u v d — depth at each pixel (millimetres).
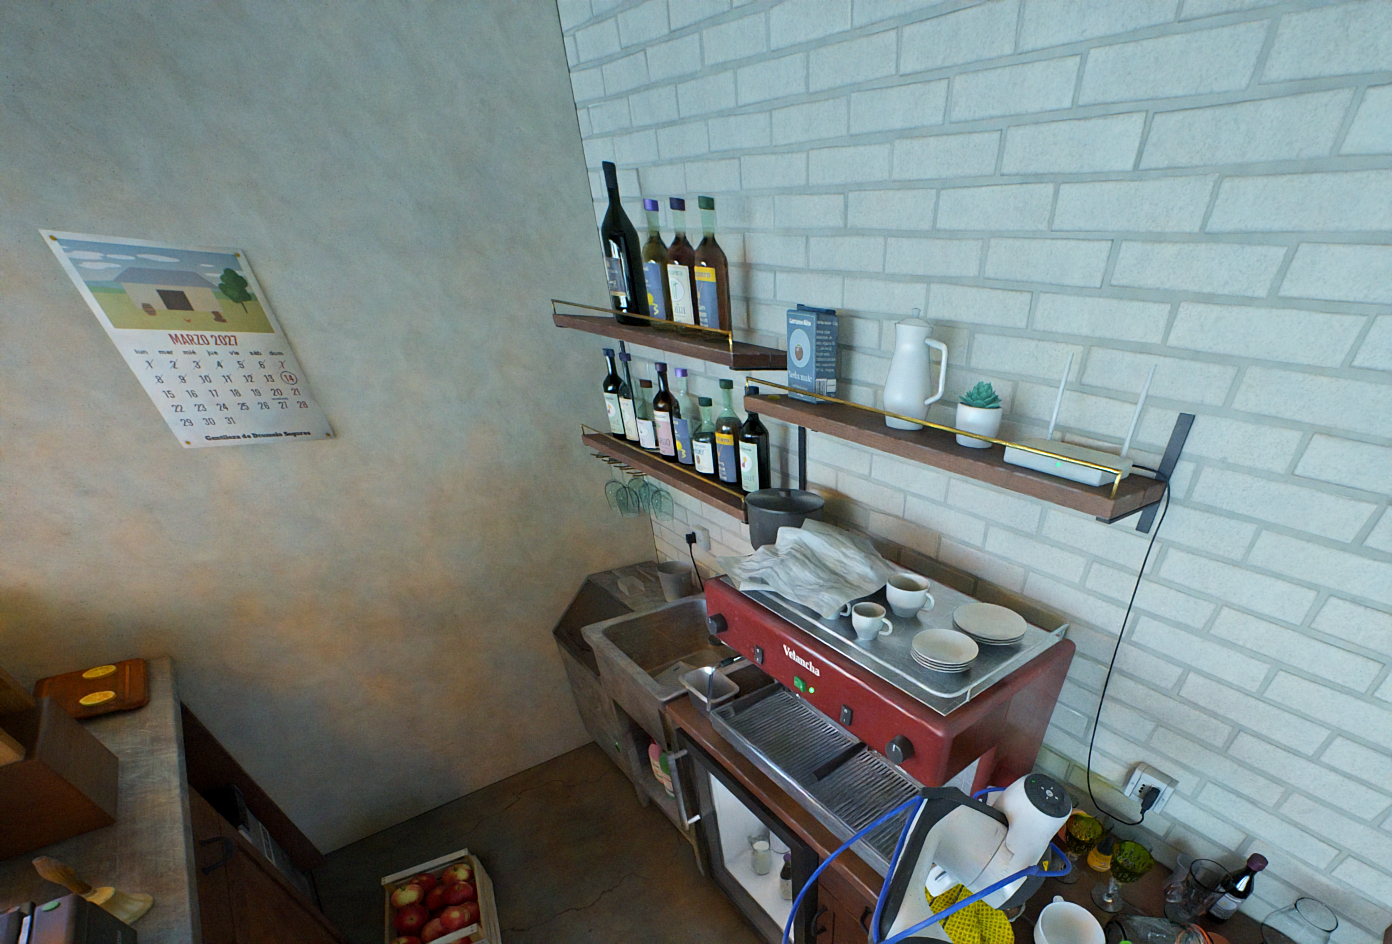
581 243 1734
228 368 1355
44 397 1199
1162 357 844
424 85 1368
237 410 1396
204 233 1245
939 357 1102
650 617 1930
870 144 1028
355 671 1838
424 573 1848
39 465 1235
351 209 1379
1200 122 712
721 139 1261
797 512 1271
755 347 1372
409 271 1499
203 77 1157
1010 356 1004
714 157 1301
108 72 1085
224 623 1563
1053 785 691
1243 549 872
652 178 1475
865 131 1022
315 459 1540
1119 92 756
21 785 955
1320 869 990
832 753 1225
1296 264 703
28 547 1274
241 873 1264
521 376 1784
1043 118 829
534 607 2160
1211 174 726
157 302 1241
